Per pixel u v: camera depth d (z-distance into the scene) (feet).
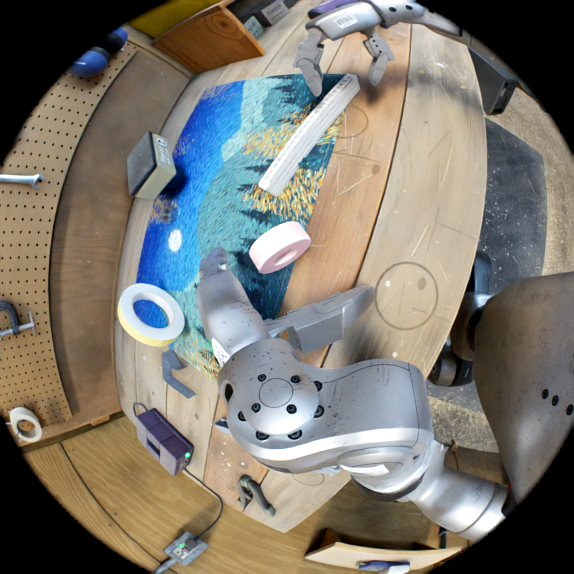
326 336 0.533
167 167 0.931
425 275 0.776
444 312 0.751
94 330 1.446
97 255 1.315
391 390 0.269
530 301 0.402
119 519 0.653
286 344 0.414
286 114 0.934
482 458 2.370
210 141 1.123
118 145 1.067
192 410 1.306
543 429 0.166
